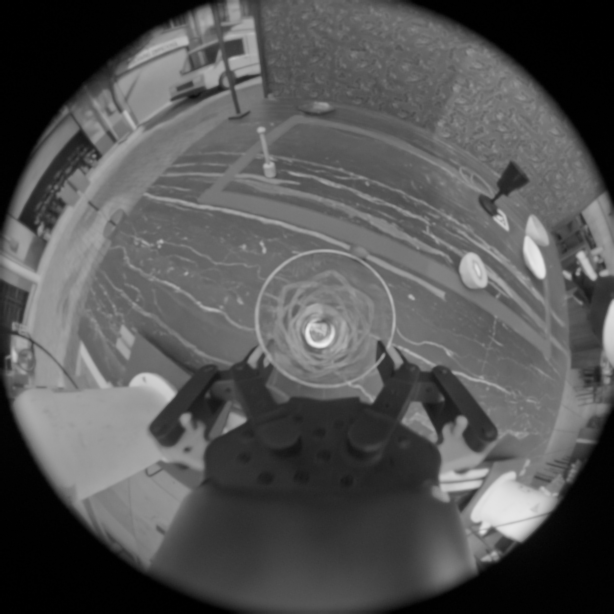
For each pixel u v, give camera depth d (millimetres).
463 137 357
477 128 284
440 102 282
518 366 222
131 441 85
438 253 277
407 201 305
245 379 89
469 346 238
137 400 125
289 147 347
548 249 308
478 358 232
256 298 258
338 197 302
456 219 300
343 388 229
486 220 307
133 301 258
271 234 283
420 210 300
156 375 181
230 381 94
